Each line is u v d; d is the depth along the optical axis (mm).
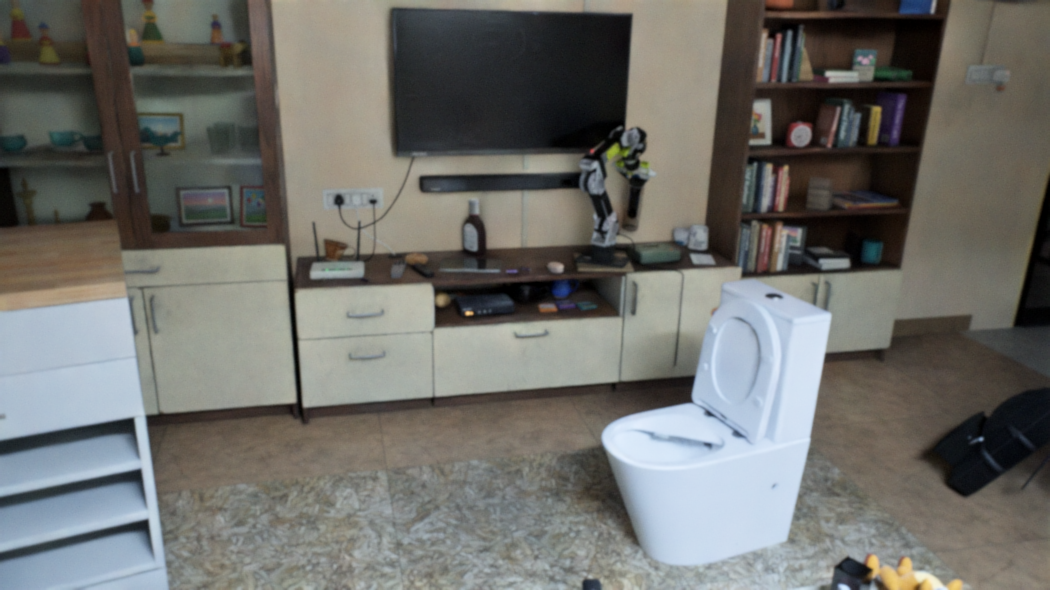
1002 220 4192
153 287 2961
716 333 2500
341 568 2408
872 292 3770
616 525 2636
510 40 3257
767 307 2339
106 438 2213
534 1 3325
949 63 3837
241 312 3062
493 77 3288
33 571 2168
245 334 3092
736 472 2341
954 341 4216
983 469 2741
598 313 3383
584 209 3664
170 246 2928
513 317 3317
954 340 4229
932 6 3407
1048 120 4059
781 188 3559
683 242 3725
